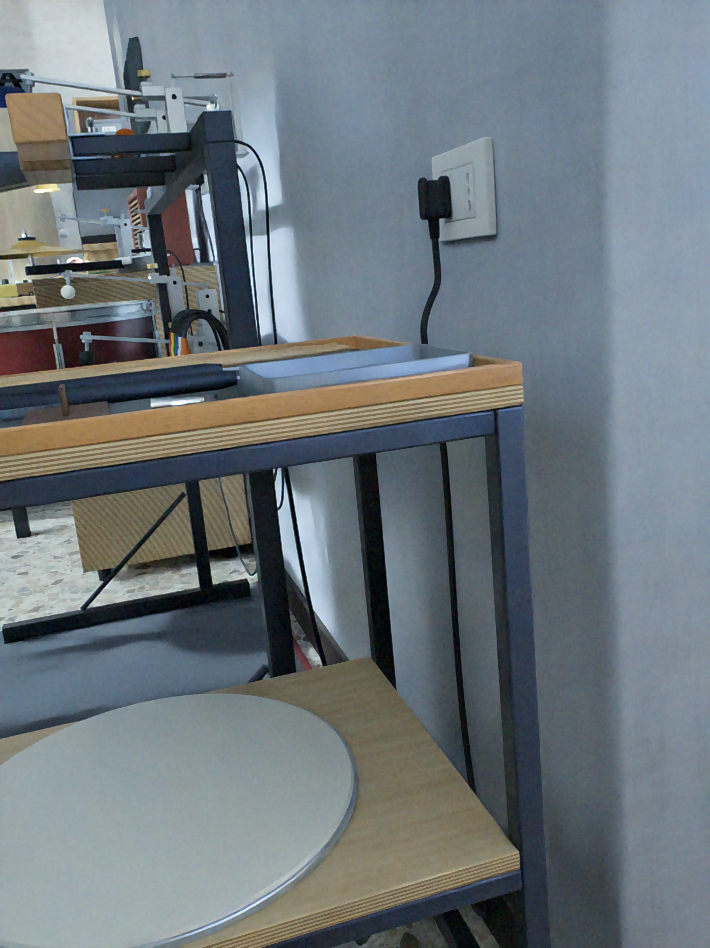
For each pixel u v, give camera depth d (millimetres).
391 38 900
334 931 635
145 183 1372
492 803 957
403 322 993
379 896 641
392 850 683
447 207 795
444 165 798
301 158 1314
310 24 1165
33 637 1941
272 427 548
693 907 731
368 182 1036
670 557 656
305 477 1644
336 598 1547
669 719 686
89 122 994
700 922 737
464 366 596
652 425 628
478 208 744
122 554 2257
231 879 654
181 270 2076
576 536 687
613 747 684
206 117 914
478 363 638
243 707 908
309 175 1286
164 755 831
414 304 951
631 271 599
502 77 690
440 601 1018
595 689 696
